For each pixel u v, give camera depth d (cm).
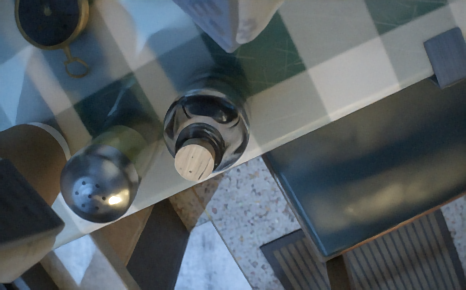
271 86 27.6
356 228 63.5
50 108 29.0
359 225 63.3
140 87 28.2
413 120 57.7
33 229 6.5
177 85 28.0
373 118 58.0
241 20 6.3
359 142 59.3
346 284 62.6
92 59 27.7
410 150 59.1
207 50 27.1
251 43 26.8
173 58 27.4
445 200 61.4
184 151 18.5
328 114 28.0
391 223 62.9
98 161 22.0
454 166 59.5
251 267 120.9
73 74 28.1
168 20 26.7
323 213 63.0
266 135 28.7
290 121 28.3
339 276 64.6
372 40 26.3
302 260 118.6
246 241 118.2
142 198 30.7
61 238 32.4
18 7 25.5
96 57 27.7
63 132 29.5
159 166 29.9
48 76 28.3
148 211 96.5
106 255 62.4
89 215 22.6
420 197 61.3
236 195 114.0
